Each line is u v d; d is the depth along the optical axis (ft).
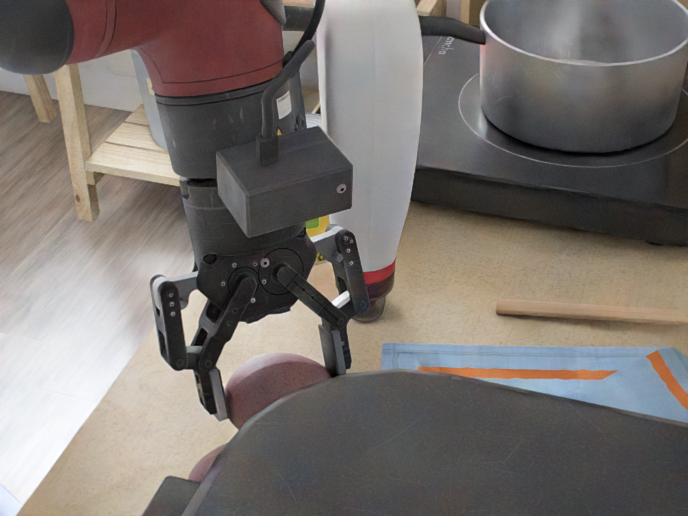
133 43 2.324
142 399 2.934
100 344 7.250
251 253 2.646
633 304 3.211
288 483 1.213
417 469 1.227
